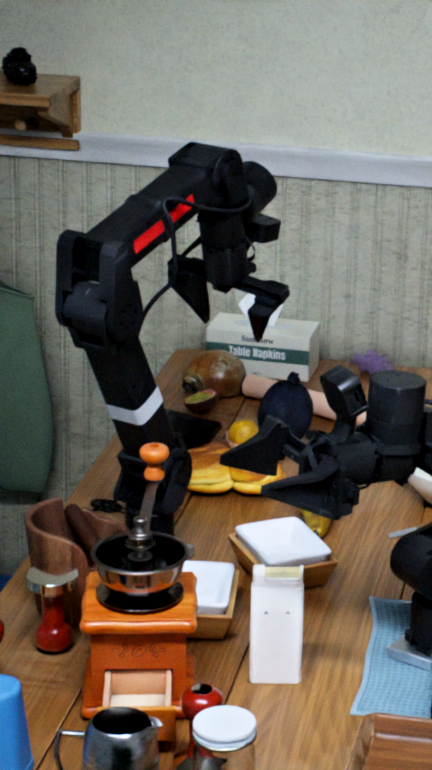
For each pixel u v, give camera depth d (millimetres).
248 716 1796
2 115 3040
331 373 1968
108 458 2655
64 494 3261
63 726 1967
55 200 3096
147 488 2037
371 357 3023
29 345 3111
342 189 3039
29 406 3140
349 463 1971
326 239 3068
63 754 1915
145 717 1847
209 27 2979
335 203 3047
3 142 3054
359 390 1959
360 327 3109
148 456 2034
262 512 2508
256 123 3020
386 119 2995
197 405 2808
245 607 2245
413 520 2509
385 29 2951
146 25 2989
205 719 1786
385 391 1984
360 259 3072
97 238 2122
